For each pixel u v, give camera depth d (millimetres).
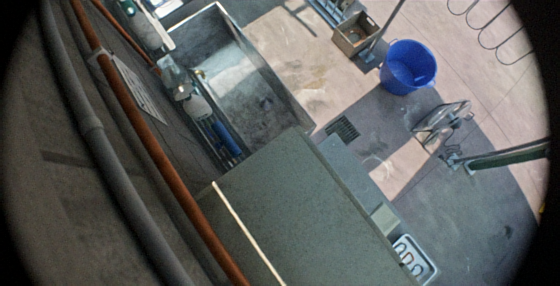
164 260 216
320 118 2440
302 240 417
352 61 2564
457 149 2367
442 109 2454
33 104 192
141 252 218
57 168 181
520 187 2276
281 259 411
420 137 2395
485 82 2519
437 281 2113
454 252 2164
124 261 188
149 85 827
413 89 2242
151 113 592
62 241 116
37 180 124
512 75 2543
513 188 2276
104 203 214
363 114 2446
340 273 405
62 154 197
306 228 421
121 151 316
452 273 2124
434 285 2107
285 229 420
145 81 803
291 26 2654
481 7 2741
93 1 645
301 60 2569
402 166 2338
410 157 2355
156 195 330
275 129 1842
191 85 818
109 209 215
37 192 119
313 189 434
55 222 120
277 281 403
